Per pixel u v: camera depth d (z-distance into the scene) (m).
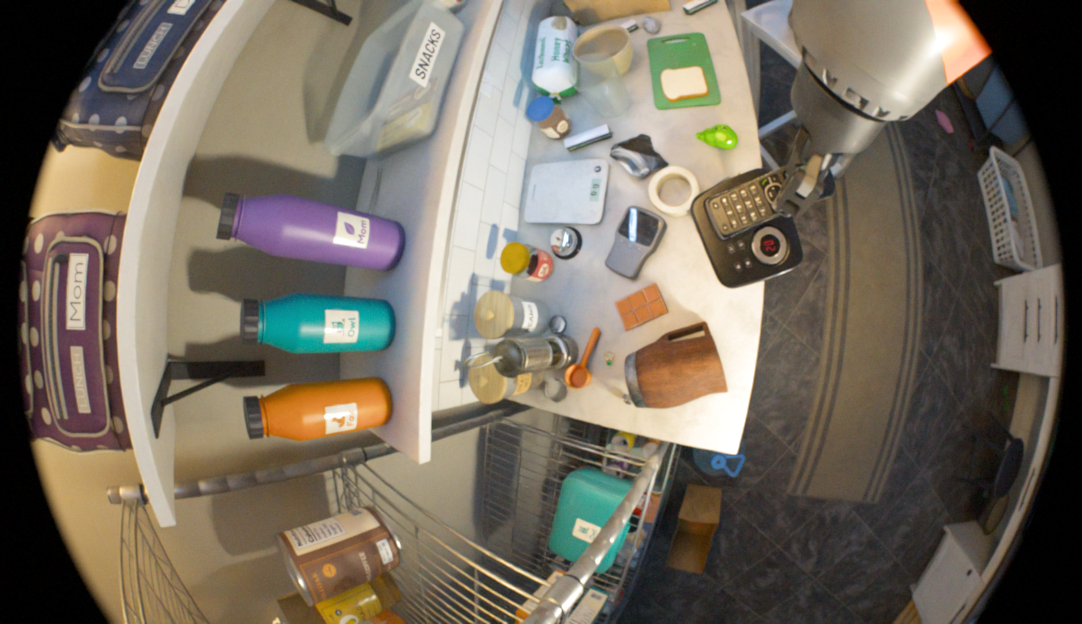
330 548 0.288
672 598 1.364
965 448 0.487
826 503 1.000
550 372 0.792
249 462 0.329
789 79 1.064
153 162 0.082
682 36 0.580
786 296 1.196
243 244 0.313
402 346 0.373
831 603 0.816
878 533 0.772
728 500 1.286
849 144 0.126
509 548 1.029
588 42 0.659
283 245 0.249
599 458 1.471
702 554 1.165
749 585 1.141
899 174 0.781
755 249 0.302
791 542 1.066
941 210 0.635
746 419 1.280
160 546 0.130
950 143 0.475
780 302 1.212
